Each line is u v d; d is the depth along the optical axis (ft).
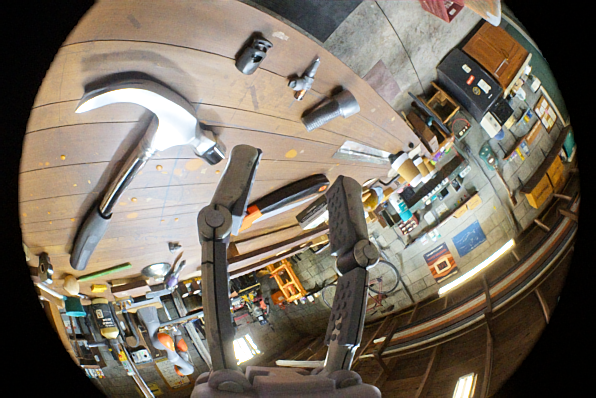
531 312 1.620
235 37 0.351
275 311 15.322
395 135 1.404
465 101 5.544
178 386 6.490
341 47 3.578
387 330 8.544
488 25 2.955
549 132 2.901
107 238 0.600
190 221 0.926
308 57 0.507
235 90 0.493
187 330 10.111
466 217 6.945
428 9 2.646
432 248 8.149
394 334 5.802
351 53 3.845
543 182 3.248
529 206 4.401
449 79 5.315
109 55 0.187
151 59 0.274
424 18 3.213
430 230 7.671
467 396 0.925
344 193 0.296
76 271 0.547
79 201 0.373
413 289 8.756
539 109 3.127
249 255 1.497
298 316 14.665
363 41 3.604
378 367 5.515
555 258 1.332
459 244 7.165
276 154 0.867
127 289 0.950
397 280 8.377
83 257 0.455
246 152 0.266
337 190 0.309
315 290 13.264
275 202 1.121
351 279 0.226
